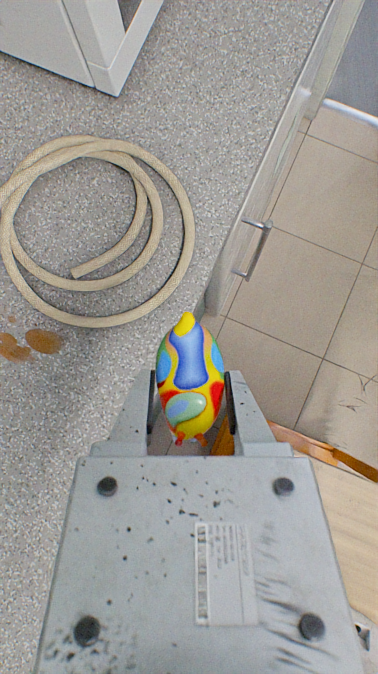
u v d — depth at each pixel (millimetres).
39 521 497
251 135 529
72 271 508
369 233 1441
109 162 531
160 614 108
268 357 1414
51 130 536
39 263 522
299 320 1421
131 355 510
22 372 512
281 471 141
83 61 481
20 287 508
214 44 541
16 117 539
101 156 519
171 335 187
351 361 1406
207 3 545
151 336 512
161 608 109
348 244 1439
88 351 512
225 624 107
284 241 1445
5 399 509
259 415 182
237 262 1051
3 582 492
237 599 111
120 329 513
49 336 514
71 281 508
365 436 1385
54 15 424
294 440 1242
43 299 518
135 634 104
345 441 1385
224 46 540
